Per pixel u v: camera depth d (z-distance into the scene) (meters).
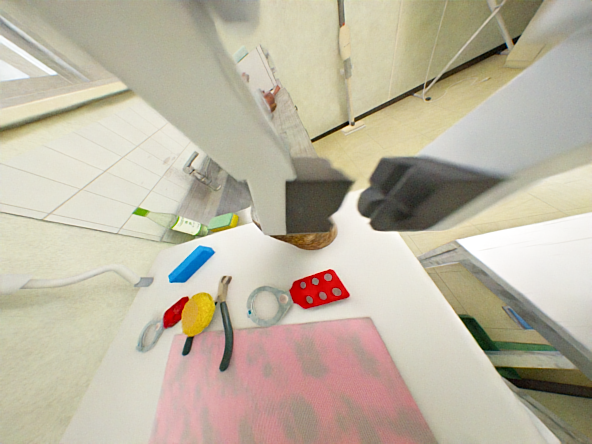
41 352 0.225
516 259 0.182
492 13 1.093
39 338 0.228
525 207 0.700
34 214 0.260
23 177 0.264
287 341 0.130
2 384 0.196
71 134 0.340
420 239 0.831
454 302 0.648
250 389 0.124
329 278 0.144
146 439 0.145
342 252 0.151
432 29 1.146
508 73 1.131
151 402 0.163
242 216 0.434
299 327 0.132
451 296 0.661
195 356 0.165
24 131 0.287
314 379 0.108
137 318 0.264
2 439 0.185
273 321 0.142
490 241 0.201
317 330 0.124
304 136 0.516
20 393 0.203
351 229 0.160
